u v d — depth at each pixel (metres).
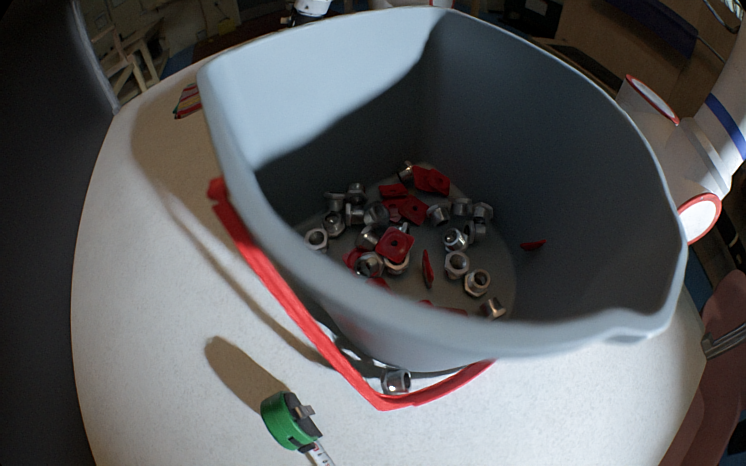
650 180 0.126
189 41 3.410
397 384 0.263
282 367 0.312
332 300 0.085
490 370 0.306
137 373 0.287
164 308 0.345
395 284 0.363
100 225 0.432
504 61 0.247
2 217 0.143
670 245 0.099
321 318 0.345
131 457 0.212
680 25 0.508
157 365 0.299
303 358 0.319
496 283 0.360
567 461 0.227
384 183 0.449
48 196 0.313
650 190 0.125
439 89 0.357
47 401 0.151
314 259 0.090
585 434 0.242
